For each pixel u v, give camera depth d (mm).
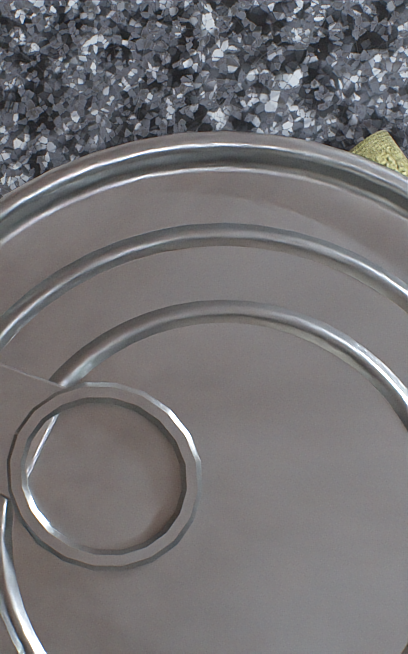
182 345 157
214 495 156
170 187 159
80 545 153
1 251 158
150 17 472
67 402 154
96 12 475
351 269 158
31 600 154
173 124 467
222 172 159
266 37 464
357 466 156
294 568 155
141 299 158
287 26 463
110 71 472
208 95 466
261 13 465
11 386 154
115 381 157
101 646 154
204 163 159
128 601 154
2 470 153
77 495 155
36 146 474
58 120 474
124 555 152
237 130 463
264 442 156
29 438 153
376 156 437
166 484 156
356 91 458
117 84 471
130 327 157
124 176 159
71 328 157
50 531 153
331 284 158
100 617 154
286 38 463
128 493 155
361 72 458
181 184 159
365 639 155
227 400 157
